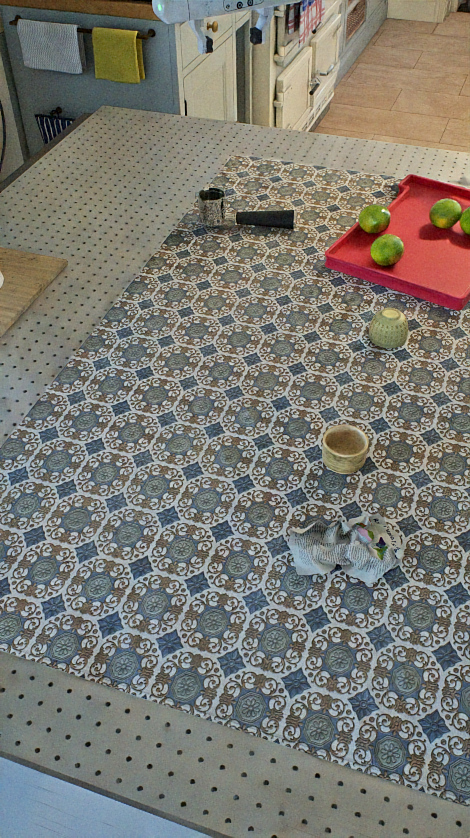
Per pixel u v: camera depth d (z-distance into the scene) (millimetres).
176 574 1045
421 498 1131
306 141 1987
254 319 1448
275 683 930
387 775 850
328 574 1040
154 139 2012
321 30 3401
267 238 1652
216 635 978
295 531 1064
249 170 1876
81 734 891
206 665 949
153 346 1396
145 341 1407
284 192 1795
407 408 1268
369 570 1033
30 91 2580
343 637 972
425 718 896
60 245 1649
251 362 1359
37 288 1510
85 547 1080
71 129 2073
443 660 947
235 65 2775
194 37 2407
